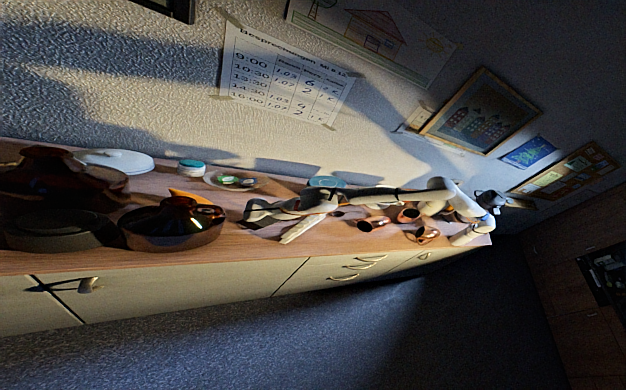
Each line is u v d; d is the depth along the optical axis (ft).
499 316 6.135
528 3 1.817
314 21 1.540
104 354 2.413
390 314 4.439
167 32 1.400
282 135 2.256
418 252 3.468
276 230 2.286
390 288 4.753
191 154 2.165
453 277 5.971
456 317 5.303
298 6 1.452
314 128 2.286
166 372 2.573
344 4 1.511
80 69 1.438
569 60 2.414
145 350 2.575
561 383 6.052
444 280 5.733
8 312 1.726
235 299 3.010
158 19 1.342
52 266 1.412
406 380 3.942
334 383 3.364
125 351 2.497
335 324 3.803
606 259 6.537
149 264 1.653
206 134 2.034
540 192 5.654
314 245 2.421
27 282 1.467
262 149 2.335
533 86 2.594
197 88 1.704
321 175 2.670
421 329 4.634
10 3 1.154
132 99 1.653
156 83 1.609
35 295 1.624
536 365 5.900
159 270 1.795
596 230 6.953
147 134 1.895
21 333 2.115
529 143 3.605
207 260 1.851
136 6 1.275
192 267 1.902
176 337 2.756
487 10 1.780
